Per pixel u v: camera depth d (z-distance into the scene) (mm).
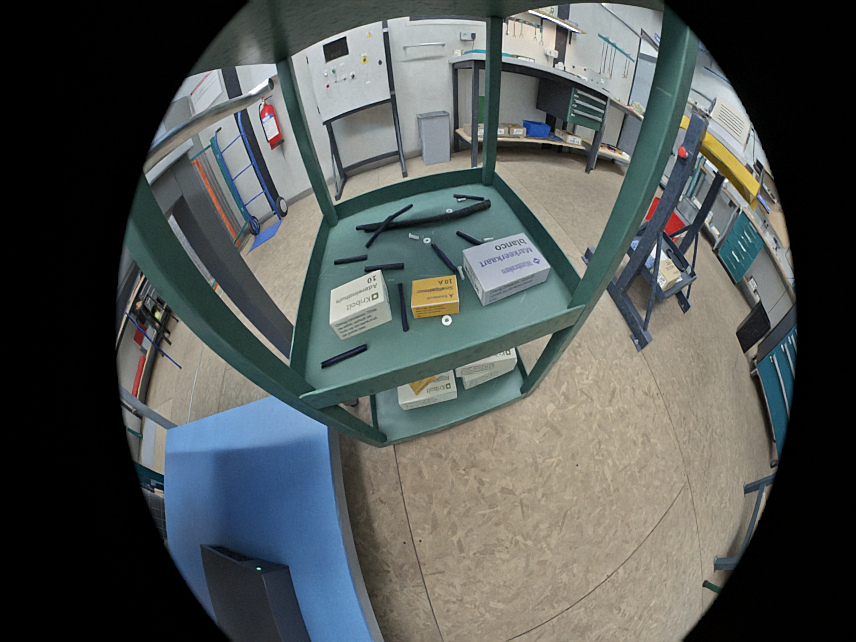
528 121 1654
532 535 490
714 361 677
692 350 738
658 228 540
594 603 317
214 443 364
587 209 1361
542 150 2069
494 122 383
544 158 1902
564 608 336
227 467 340
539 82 1390
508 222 422
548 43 1084
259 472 361
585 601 331
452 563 461
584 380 727
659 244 566
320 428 444
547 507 529
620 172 2084
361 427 388
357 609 235
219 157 786
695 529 297
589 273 243
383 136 1614
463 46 1116
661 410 620
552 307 312
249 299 253
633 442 584
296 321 266
